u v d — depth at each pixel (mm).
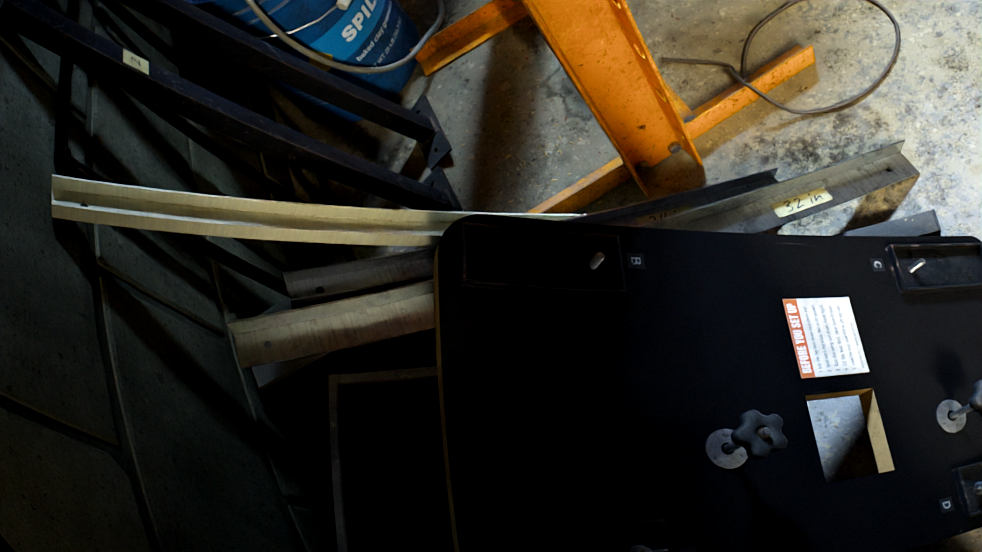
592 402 566
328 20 1093
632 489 522
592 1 827
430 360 825
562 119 1161
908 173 972
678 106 1123
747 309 689
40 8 588
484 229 635
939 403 685
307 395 691
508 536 454
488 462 494
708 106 1116
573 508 492
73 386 392
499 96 1216
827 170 937
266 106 1285
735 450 577
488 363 555
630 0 1288
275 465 588
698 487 542
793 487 569
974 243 852
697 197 959
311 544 530
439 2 1376
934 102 1041
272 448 605
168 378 528
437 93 1249
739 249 735
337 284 716
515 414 533
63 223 514
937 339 744
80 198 537
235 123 792
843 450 767
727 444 574
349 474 578
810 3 1202
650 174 1068
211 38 865
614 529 489
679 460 555
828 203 915
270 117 1272
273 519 511
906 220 907
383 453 649
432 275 745
